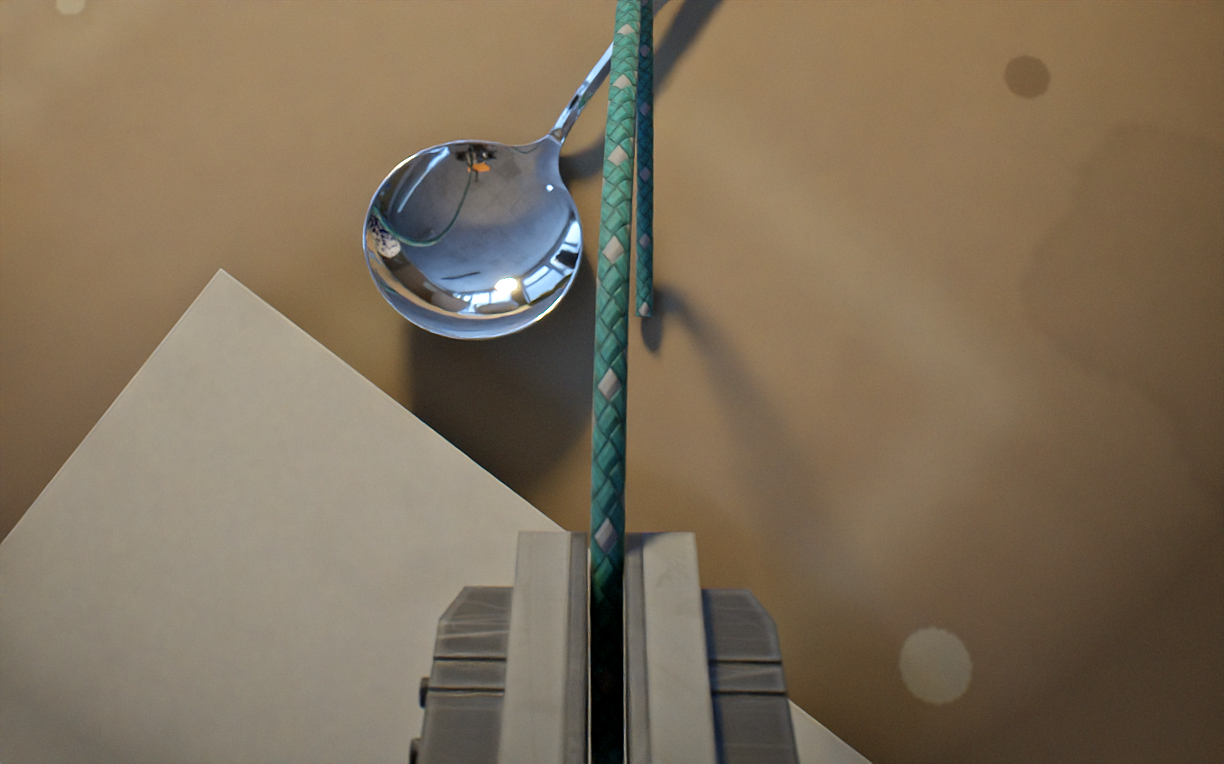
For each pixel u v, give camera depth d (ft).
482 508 0.929
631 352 1.032
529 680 0.451
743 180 1.069
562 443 1.013
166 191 1.097
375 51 1.125
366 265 1.067
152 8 1.151
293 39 1.133
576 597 0.486
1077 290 1.025
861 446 0.999
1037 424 0.996
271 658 0.907
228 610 0.918
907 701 0.942
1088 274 1.028
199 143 1.109
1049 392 1.003
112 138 1.115
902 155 1.067
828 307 1.033
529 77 1.109
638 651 0.462
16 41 1.149
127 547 0.936
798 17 1.110
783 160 1.072
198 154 1.106
